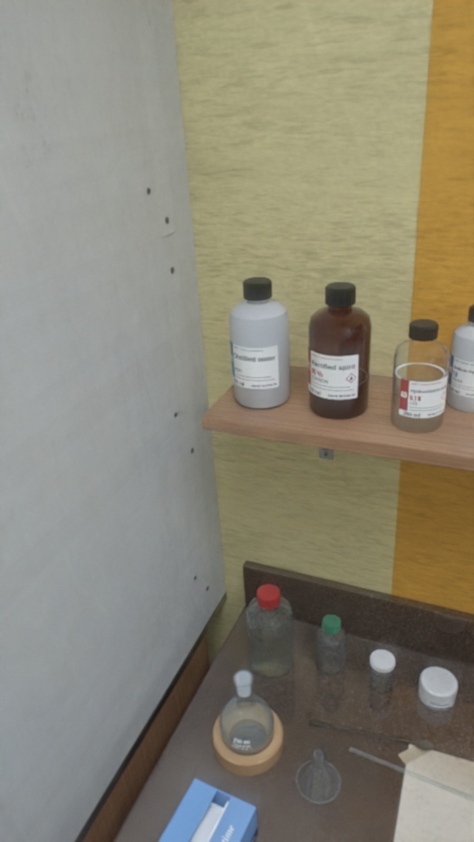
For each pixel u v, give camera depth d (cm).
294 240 90.0
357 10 74.3
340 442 78.7
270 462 109.7
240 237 93.0
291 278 92.7
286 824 88.0
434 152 77.6
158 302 88.4
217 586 124.4
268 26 78.8
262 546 119.5
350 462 103.2
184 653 113.9
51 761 79.4
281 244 91.0
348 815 88.5
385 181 81.6
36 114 62.1
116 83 73.1
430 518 101.7
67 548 76.5
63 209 67.6
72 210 69.0
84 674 83.8
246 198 90.0
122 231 78.1
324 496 108.4
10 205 60.6
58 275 68.3
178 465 101.0
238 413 85.9
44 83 62.5
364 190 83.1
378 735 98.3
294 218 88.5
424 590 108.8
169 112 84.9
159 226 86.0
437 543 103.3
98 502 81.3
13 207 61.0
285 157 85.2
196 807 84.9
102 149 72.3
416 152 78.6
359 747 97.4
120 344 81.1
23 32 59.1
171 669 109.7
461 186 78.1
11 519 66.6
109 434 81.6
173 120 86.1
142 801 92.1
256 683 109.0
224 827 82.3
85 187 70.5
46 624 74.7
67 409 72.9
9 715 70.7
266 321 80.5
